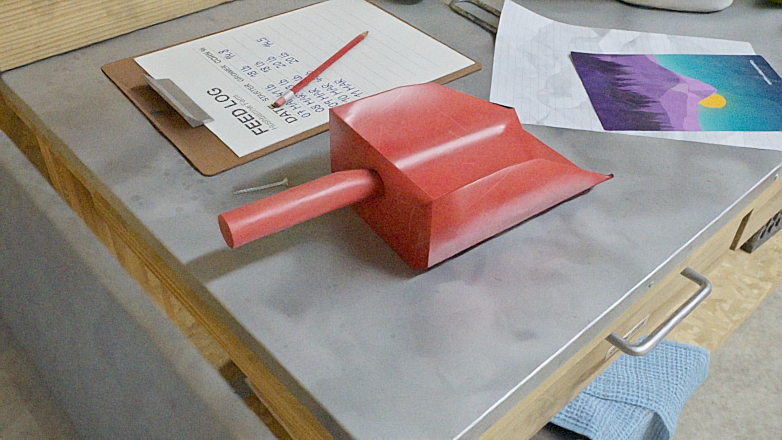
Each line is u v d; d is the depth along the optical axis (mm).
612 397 1229
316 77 719
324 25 807
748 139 661
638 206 583
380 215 534
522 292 507
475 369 455
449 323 483
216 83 705
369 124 572
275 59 745
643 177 613
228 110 668
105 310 196
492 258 532
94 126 650
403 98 577
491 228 521
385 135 589
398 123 590
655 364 1295
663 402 1232
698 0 853
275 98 687
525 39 799
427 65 744
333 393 438
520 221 540
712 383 1563
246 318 482
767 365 1605
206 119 649
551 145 646
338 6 846
